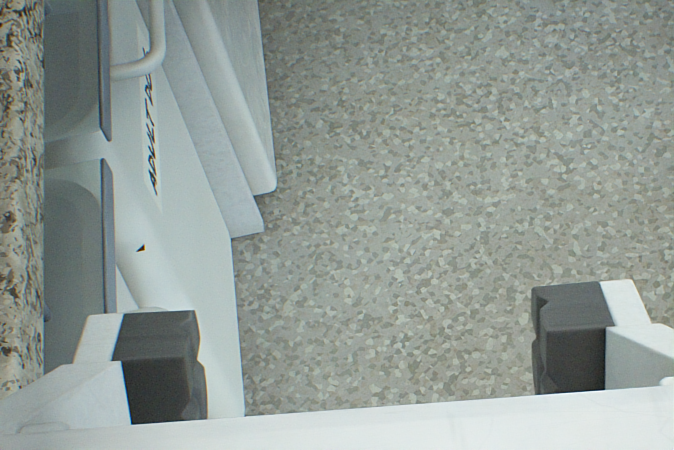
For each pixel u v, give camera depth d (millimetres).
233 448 152
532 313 210
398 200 1853
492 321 1742
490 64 1959
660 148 1854
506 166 1864
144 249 1287
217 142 1698
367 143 1908
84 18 1192
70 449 152
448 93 1939
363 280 1793
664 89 1905
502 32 1988
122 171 1228
